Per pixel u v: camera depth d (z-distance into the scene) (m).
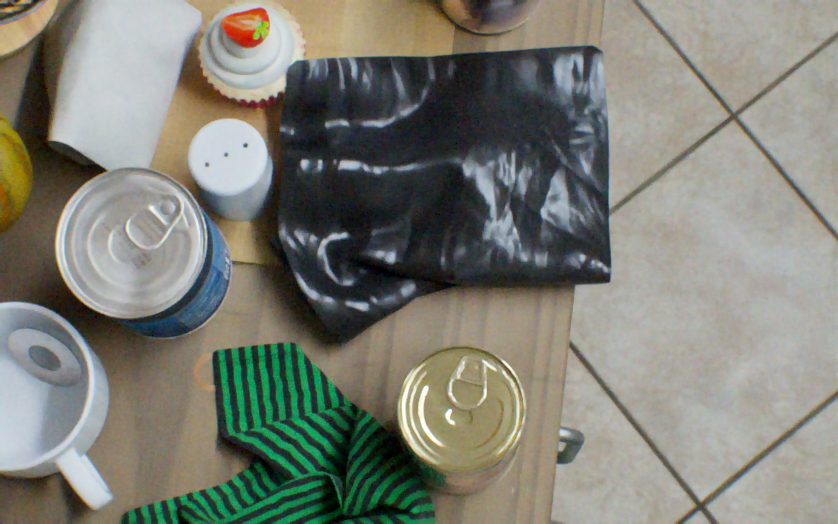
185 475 1.092
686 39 2.105
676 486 1.984
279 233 1.089
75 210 1.013
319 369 1.100
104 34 1.081
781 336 2.022
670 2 2.116
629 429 1.999
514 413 0.991
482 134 1.106
